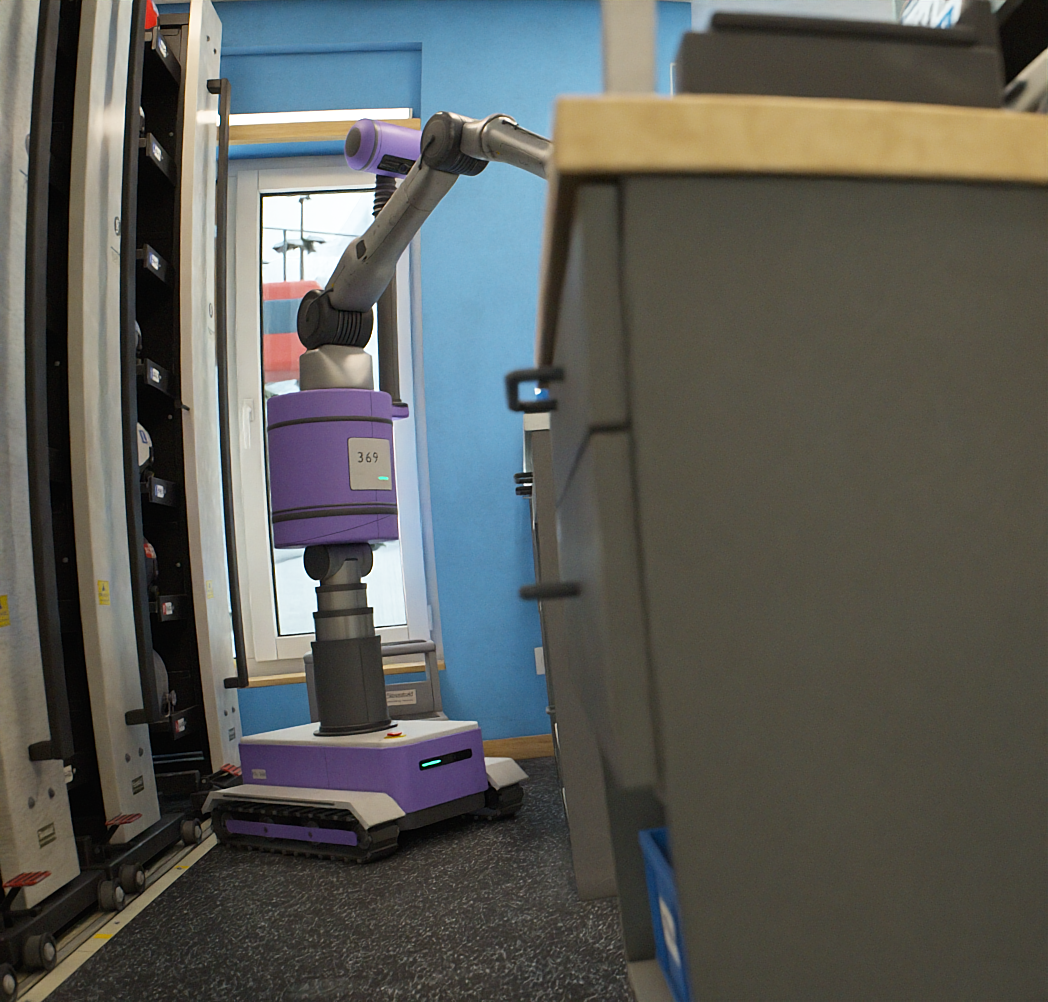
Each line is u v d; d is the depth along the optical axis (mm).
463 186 3327
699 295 548
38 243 1582
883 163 577
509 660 3384
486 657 3357
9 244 1578
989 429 607
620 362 535
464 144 2092
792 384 566
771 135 554
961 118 594
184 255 2706
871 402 582
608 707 564
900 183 589
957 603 599
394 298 2610
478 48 3334
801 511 568
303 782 2299
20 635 1583
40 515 1582
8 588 1551
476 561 3349
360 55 3238
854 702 577
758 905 556
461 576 3330
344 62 3218
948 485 598
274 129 3088
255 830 2253
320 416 2284
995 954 605
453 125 2081
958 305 601
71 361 1922
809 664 568
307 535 2278
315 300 2314
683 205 545
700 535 548
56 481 1941
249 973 1482
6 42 1515
